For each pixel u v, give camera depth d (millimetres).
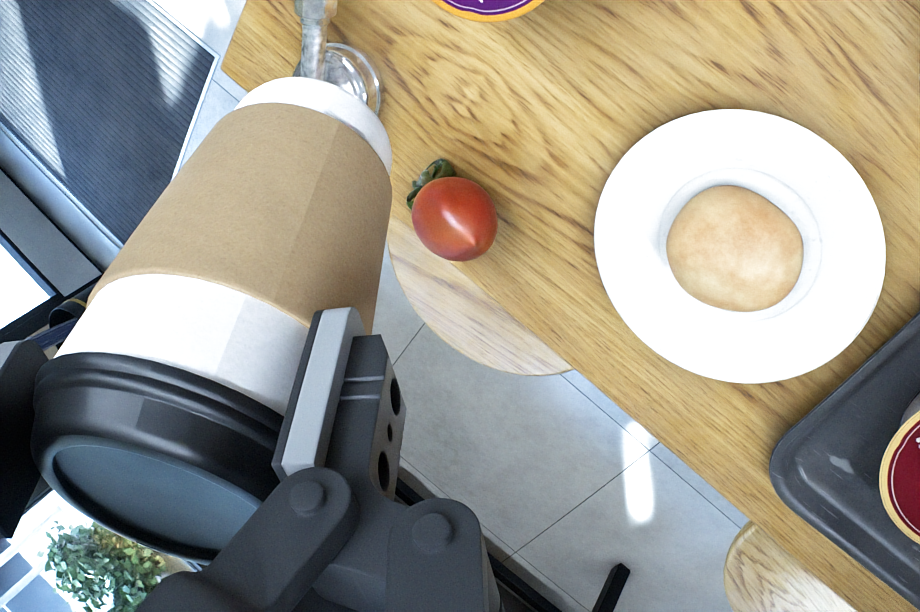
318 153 170
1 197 2431
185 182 162
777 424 547
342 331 133
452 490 2192
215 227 148
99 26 1979
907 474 454
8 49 2210
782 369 506
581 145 519
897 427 499
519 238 575
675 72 466
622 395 598
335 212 164
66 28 2043
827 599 963
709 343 530
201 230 147
